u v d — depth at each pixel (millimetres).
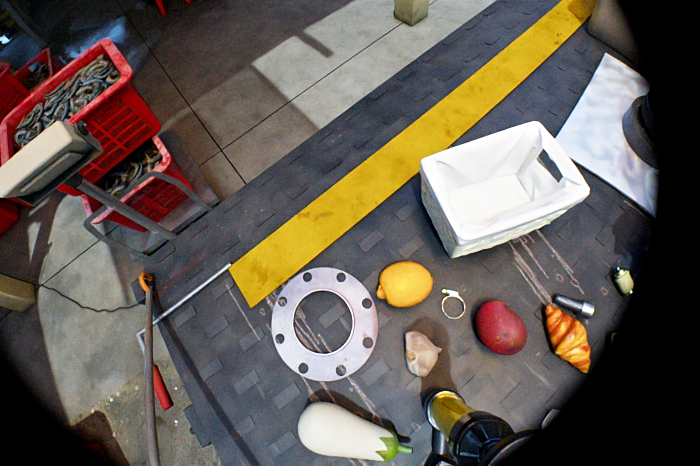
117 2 3325
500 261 544
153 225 1231
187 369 568
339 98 1812
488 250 560
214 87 2113
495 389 446
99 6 3417
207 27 2535
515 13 878
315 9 2322
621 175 549
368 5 2209
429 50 909
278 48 2175
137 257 1434
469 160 540
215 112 1984
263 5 2515
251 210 740
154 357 1289
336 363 520
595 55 720
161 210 1448
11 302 1442
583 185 439
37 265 1688
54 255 1697
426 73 840
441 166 538
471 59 806
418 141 705
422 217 622
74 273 1602
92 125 1118
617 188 542
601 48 727
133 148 1308
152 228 1232
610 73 670
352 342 532
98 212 1103
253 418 503
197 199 1397
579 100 657
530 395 426
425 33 1935
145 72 2410
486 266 546
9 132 1140
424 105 759
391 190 659
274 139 1764
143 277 676
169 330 615
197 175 1592
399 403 471
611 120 611
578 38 760
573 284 492
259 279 624
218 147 1835
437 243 589
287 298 596
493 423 233
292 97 1901
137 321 1391
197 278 662
